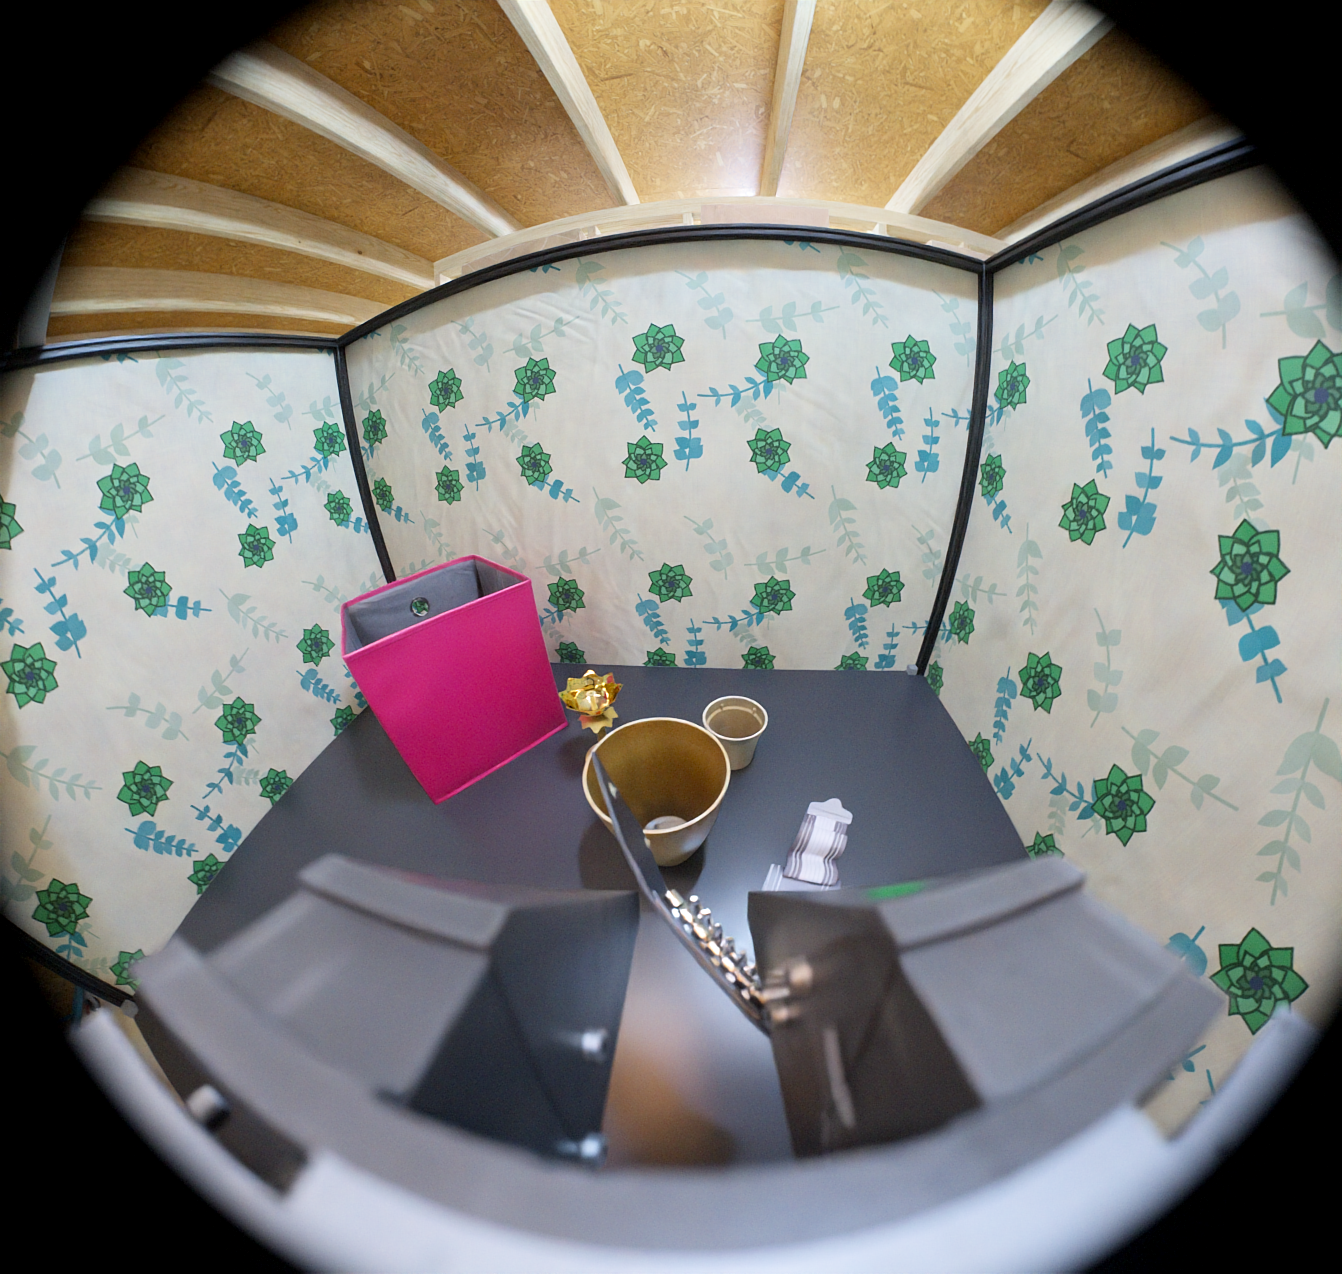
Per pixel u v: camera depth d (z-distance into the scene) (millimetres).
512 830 435
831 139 587
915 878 352
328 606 551
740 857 408
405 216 727
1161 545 188
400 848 384
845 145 604
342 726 580
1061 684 334
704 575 665
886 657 718
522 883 369
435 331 447
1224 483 111
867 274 372
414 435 551
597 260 394
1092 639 286
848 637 703
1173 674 179
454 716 449
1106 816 234
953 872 347
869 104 392
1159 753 185
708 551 641
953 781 470
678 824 448
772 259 380
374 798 449
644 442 551
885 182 761
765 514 597
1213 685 136
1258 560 91
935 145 474
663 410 522
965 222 857
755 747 571
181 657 253
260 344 275
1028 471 372
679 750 427
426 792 443
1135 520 216
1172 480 163
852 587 648
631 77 356
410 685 388
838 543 609
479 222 819
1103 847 226
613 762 401
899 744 551
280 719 433
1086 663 295
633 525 627
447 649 418
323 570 532
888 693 668
